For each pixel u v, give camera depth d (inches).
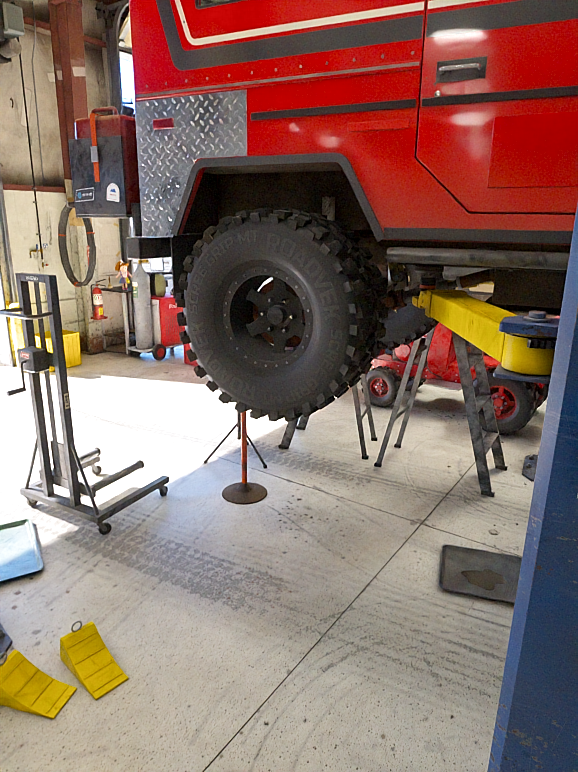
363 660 90.84
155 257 99.69
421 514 136.74
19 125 255.97
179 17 79.73
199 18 78.36
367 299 78.65
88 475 155.30
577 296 36.22
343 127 72.99
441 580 110.04
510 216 66.54
